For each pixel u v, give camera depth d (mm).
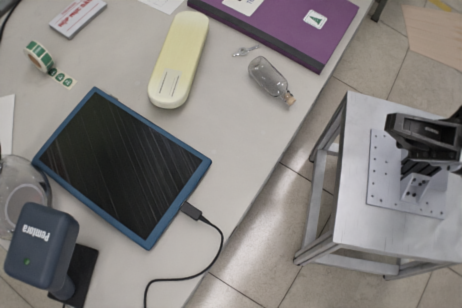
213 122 643
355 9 750
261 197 1426
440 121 346
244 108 656
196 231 569
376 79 1670
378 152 986
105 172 572
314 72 693
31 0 750
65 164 574
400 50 1753
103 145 590
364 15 766
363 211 930
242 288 1290
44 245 389
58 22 708
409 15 1859
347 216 923
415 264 1088
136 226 542
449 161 353
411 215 929
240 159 619
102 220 569
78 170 572
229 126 642
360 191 951
